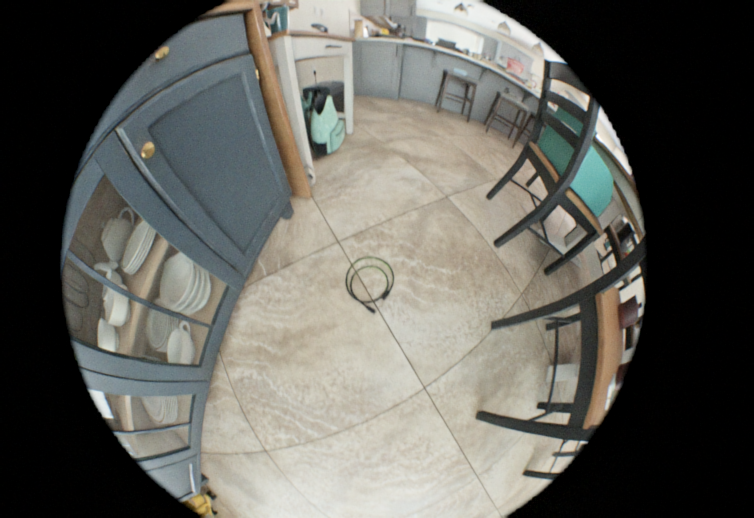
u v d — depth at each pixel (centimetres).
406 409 44.6
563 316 51.3
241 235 47.2
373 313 57.9
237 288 49.5
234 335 54.8
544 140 34.2
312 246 70.1
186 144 19.6
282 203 62.2
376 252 68.6
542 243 71.5
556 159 30.0
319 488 28.8
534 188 96.9
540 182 104.4
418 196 81.9
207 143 24.5
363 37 92.7
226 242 40.9
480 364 49.0
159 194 18.2
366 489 28.9
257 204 50.1
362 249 69.3
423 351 52.9
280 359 52.1
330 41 36.3
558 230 77.4
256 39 14.1
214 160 28.7
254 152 39.9
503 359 48.4
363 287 62.9
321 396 47.2
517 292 59.8
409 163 94.6
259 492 23.1
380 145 103.9
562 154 25.6
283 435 39.8
